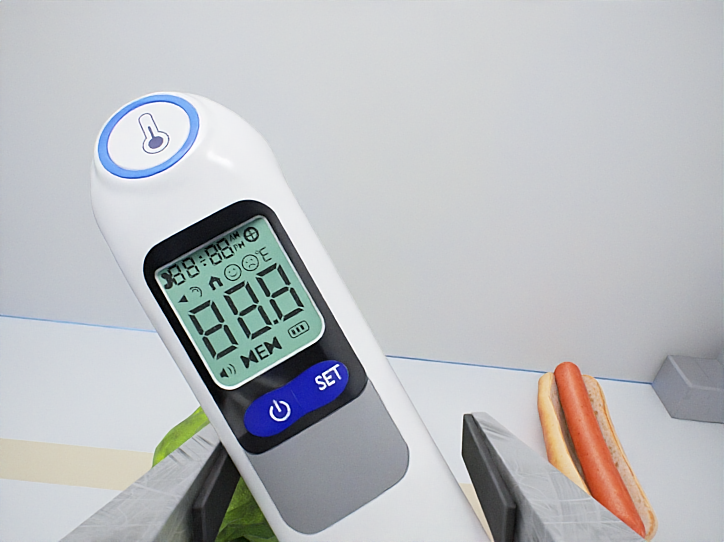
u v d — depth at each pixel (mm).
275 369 80
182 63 280
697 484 300
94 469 285
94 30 274
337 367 82
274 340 82
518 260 330
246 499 139
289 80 279
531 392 363
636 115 271
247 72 279
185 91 289
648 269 324
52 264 372
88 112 302
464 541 84
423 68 269
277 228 82
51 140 315
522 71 265
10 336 385
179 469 81
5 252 370
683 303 336
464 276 342
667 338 354
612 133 278
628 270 326
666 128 274
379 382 85
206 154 80
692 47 250
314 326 82
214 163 80
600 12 246
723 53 251
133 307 388
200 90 287
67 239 357
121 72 286
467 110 279
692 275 324
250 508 142
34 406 324
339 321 84
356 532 80
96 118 303
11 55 287
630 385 376
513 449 90
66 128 309
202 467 82
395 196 313
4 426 309
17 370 353
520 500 76
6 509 261
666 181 290
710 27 245
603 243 317
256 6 260
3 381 342
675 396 344
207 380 80
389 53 266
